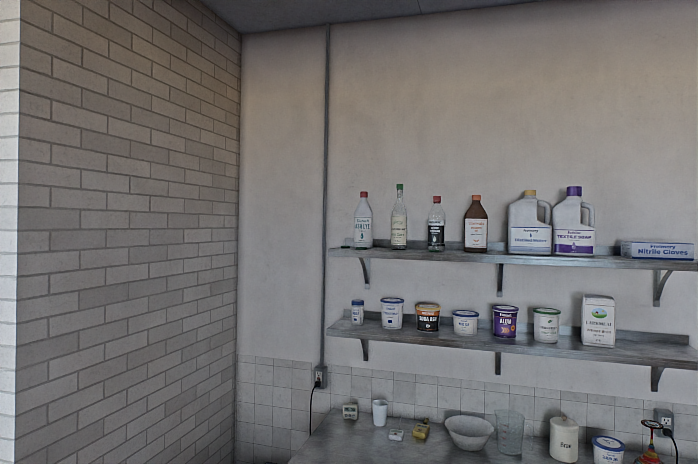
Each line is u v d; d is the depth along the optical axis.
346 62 2.256
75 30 1.442
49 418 1.383
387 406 2.098
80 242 1.477
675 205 1.862
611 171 1.928
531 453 1.862
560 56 1.982
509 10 2.041
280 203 2.359
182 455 2.009
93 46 1.509
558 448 1.808
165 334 1.884
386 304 2.016
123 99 1.639
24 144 1.290
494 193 2.061
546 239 1.822
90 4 1.495
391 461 1.779
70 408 1.453
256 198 2.398
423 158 2.151
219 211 2.251
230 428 2.393
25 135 1.292
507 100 2.044
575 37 1.965
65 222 1.422
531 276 2.018
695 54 1.841
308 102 2.314
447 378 2.121
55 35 1.376
